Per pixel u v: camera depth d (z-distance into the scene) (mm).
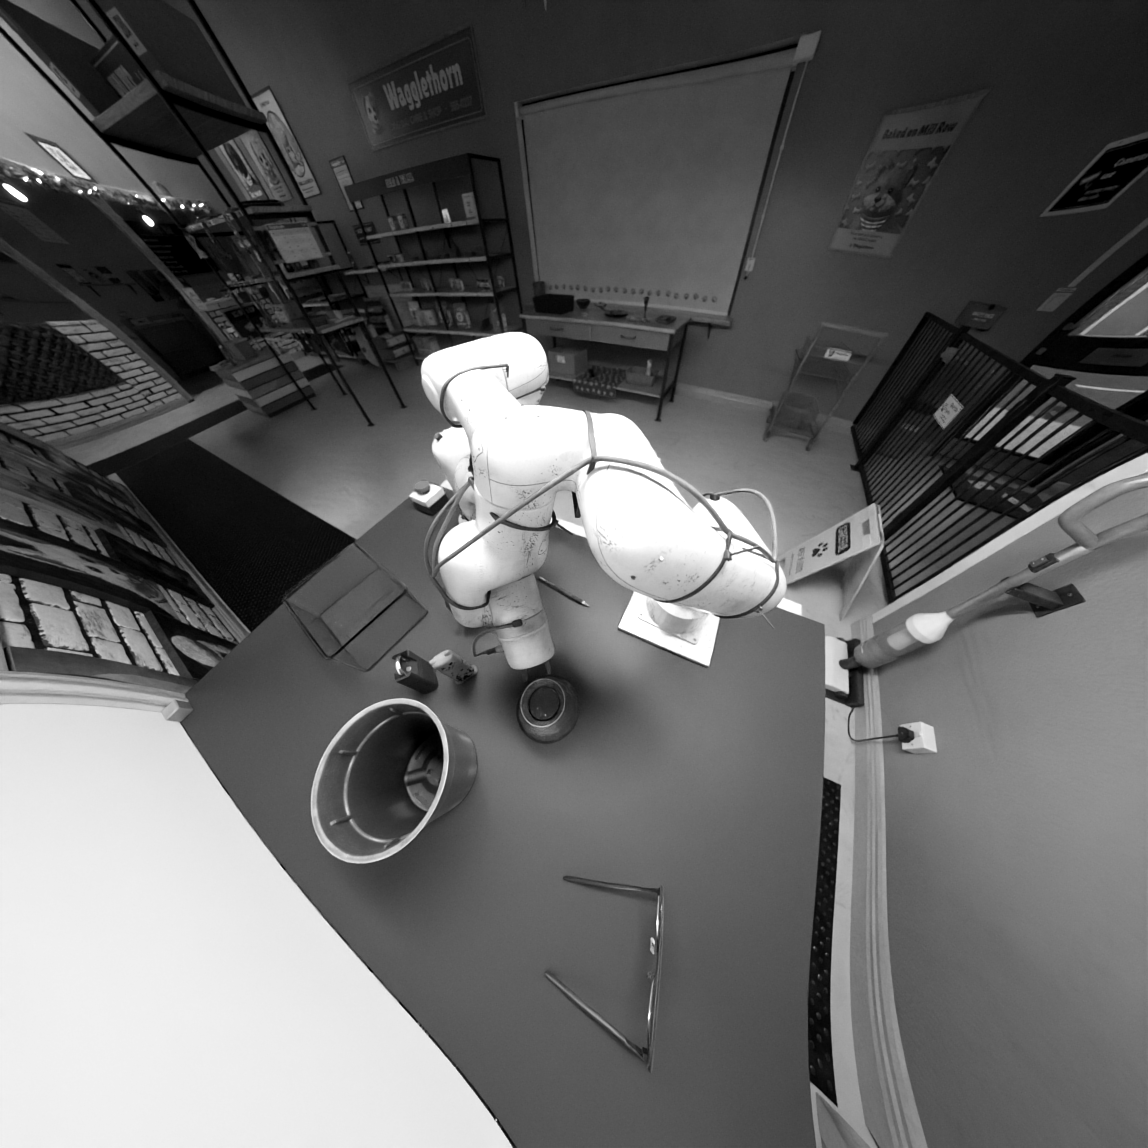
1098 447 1762
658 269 2393
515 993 272
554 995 271
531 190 2308
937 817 674
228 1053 189
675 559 179
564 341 3236
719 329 2495
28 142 2480
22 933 194
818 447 2424
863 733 1037
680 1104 227
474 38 1698
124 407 3225
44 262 3507
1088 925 423
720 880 333
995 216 1363
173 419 3377
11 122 2436
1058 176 1238
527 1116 225
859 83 1280
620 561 181
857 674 1158
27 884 211
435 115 2081
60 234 3531
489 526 235
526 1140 219
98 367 2978
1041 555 659
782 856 344
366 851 255
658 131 1742
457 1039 250
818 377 2400
